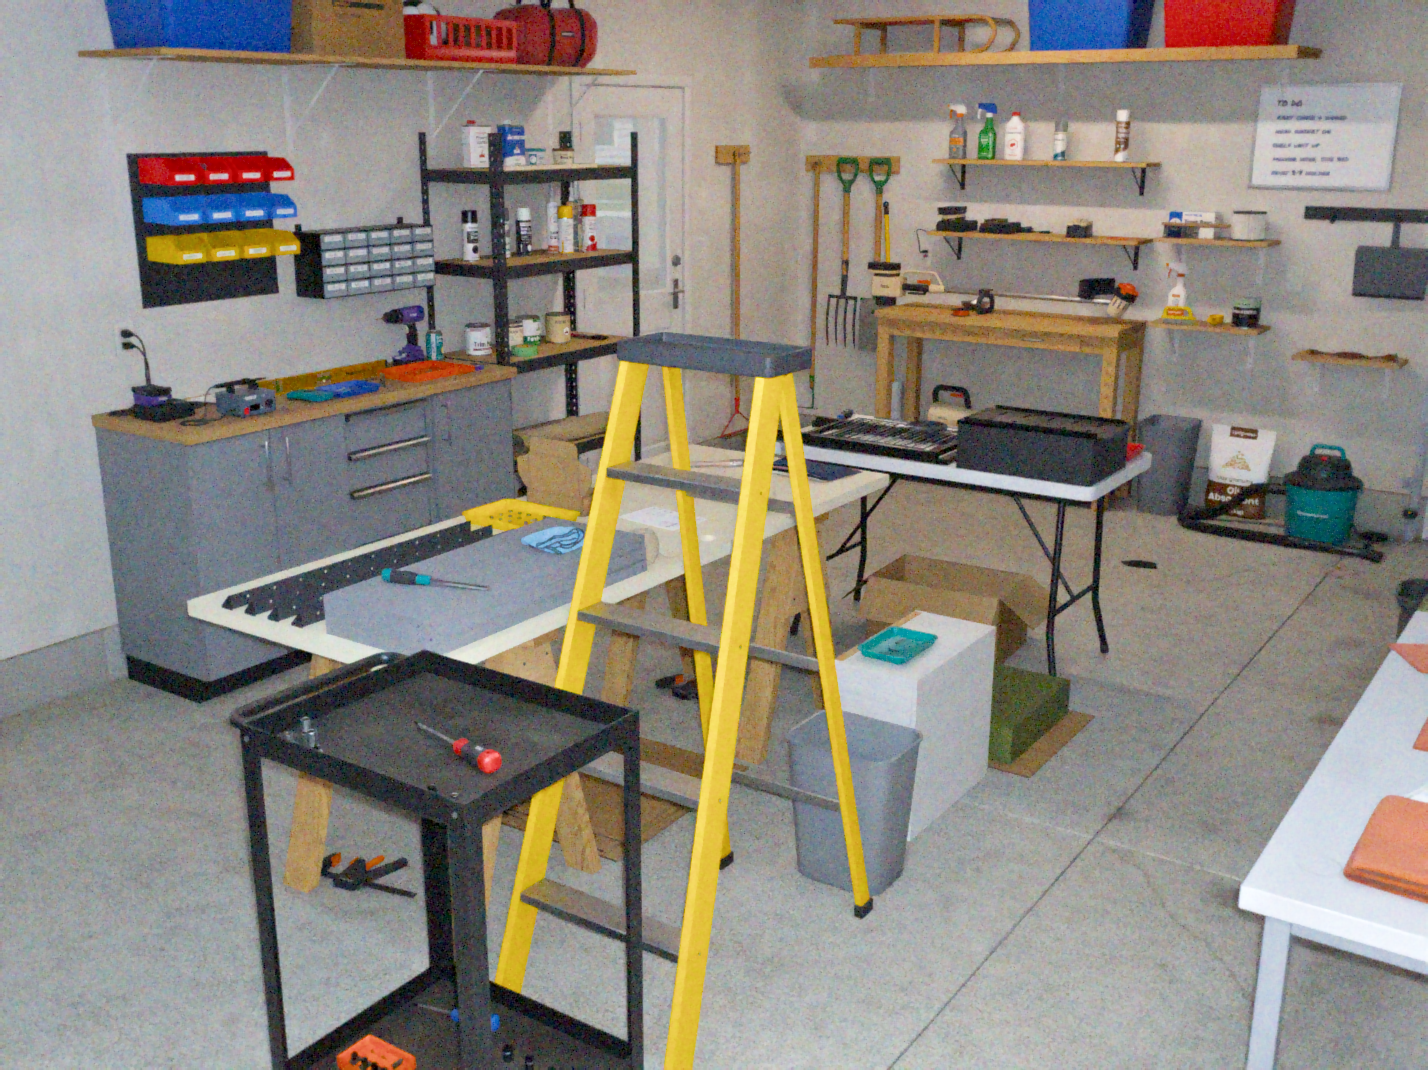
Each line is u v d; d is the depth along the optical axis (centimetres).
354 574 343.1
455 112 576.3
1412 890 199.8
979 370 765.8
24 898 351.6
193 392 495.3
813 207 800.2
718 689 276.3
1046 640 477.3
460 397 537.1
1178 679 491.8
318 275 515.9
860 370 806.9
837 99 776.7
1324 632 537.5
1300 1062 291.8
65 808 397.5
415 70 554.5
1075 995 313.9
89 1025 302.5
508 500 407.9
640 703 470.2
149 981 317.9
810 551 303.1
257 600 320.2
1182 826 389.3
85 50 438.8
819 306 812.5
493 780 232.2
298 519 482.1
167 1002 310.4
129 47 438.1
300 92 512.4
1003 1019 305.4
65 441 458.6
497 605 309.6
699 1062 291.2
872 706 377.6
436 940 293.4
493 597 308.0
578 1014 306.7
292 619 318.4
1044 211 725.7
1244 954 329.5
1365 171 637.9
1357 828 220.4
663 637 284.2
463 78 576.9
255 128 499.1
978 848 377.2
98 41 446.4
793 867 367.3
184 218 461.5
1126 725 454.2
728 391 774.9
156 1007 308.6
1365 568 614.7
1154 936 336.7
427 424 527.8
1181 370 704.9
